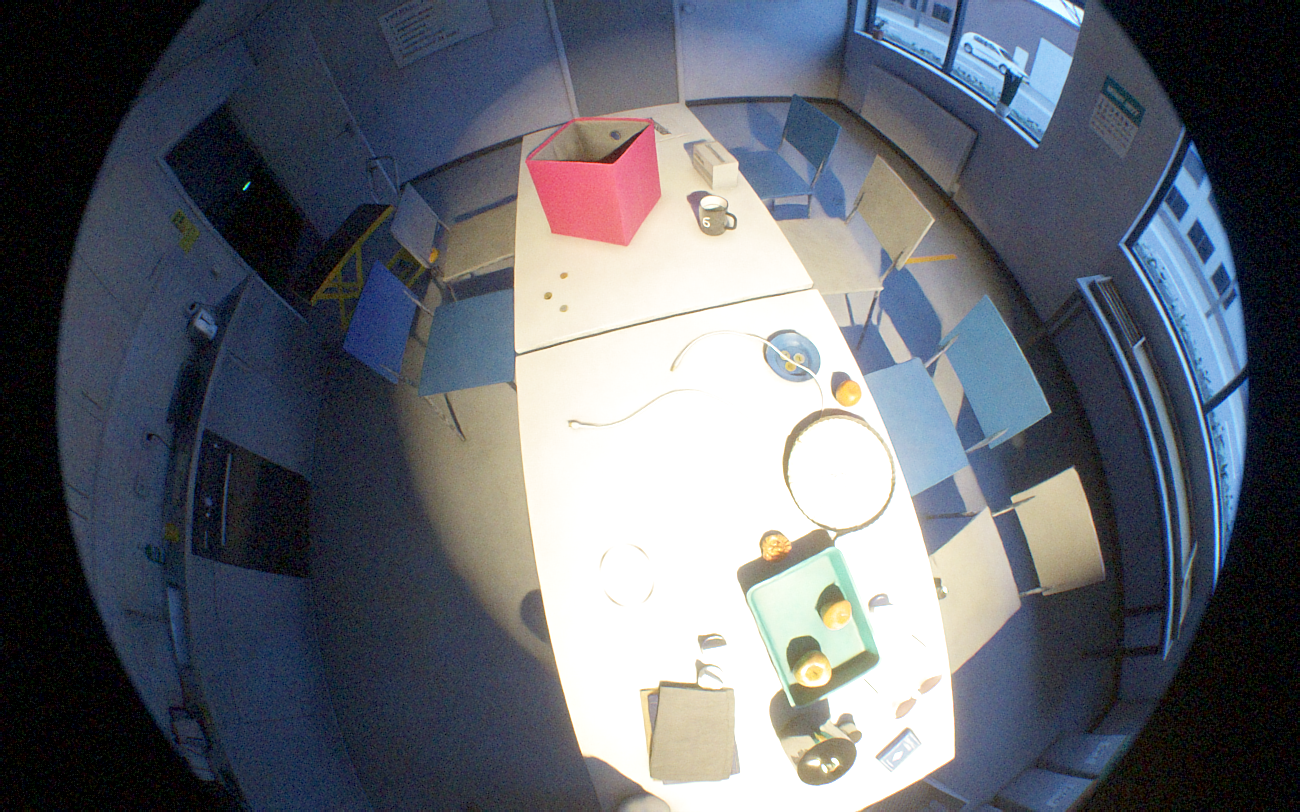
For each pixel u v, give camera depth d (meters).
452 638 1.242
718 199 0.980
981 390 0.870
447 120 2.434
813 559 0.606
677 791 0.453
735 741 0.499
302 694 0.837
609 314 0.937
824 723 0.446
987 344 0.819
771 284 0.936
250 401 1.192
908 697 0.477
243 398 1.141
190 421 0.807
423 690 1.120
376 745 0.935
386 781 0.822
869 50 2.024
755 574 0.652
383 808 0.705
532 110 2.631
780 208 2.121
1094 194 0.773
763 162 1.642
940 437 0.983
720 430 0.783
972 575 0.778
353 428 1.731
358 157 1.982
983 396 0.864
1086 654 0.635
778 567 0.652
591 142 1.018
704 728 0.509
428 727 1.030
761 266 0.965
